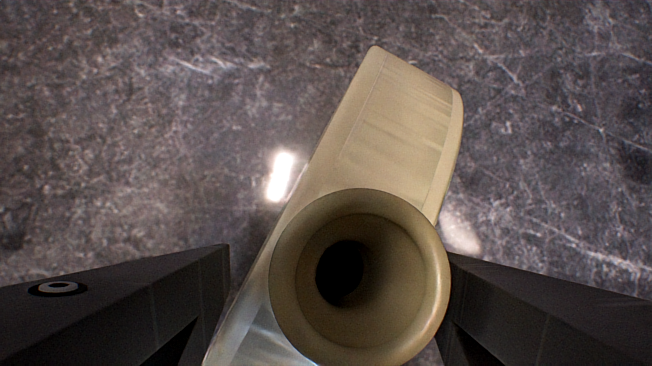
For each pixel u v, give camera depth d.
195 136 0.192
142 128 0.190
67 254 0.181
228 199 0.192
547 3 0.221
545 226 0.209
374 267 0.087
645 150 0.220
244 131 0.195
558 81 0.217
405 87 0.115
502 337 0.063
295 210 0.093
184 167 0.190
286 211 0.093
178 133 0.191
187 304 0.074
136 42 0.193
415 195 0.099
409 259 0.073
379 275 0.083
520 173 0.210
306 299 0.070
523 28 0.218
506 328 0.062
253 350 0.092
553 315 0.051
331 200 0.069
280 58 0.200
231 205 0.191
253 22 0.200
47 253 0.180
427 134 0.107
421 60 0.209
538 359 0.054
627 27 0.226
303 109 0.200
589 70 0.220
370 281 0.089
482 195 0.207
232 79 0.197
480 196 0.206
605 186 0.215
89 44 0.190
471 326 0.073
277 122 0.198
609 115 0.219
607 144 0.218
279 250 0.067
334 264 0.158
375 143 0.101
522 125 0.213
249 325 0.091
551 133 0.214
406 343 0.068
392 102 0.109
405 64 0.128
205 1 0.199
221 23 0.199
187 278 0.074
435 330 0.069
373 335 0.071
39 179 0.182
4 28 0.186
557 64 0.218
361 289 0.092
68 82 0.188
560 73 0.218
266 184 0.194
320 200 0.069
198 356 0.081
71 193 0.184
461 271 0.076
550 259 0.208
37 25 0.188
